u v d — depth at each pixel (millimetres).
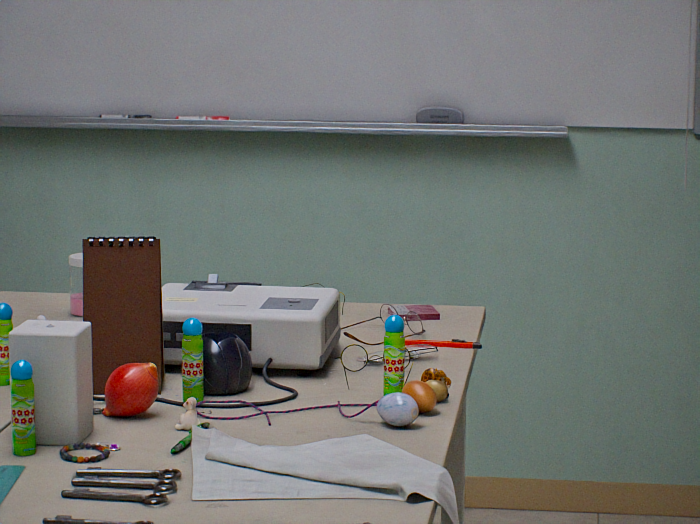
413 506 2080
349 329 3003
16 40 4334
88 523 1992
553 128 4150
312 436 2366
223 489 2134
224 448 2294
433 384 2533
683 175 4200
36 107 4357
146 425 2413
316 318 2653
